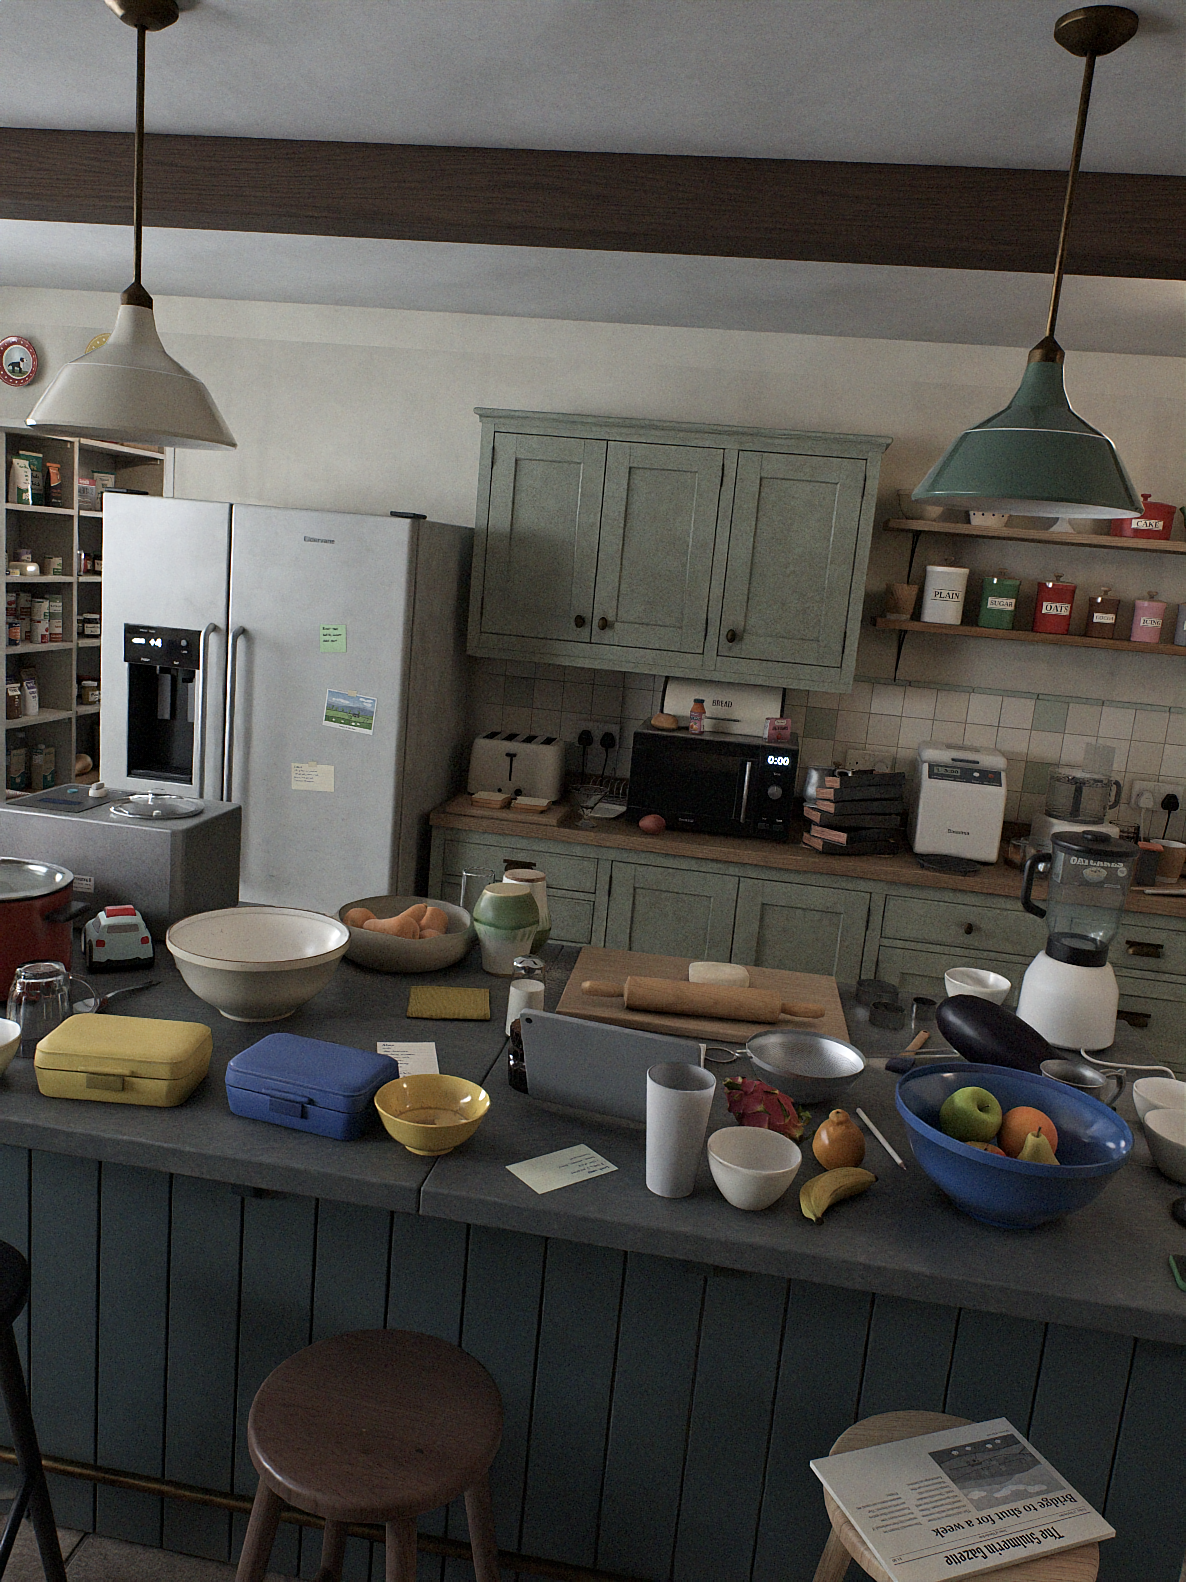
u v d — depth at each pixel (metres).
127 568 3.379
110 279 3.853
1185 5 1.513
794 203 2.206
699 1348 1.768
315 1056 1.630
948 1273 1.379
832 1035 2.019
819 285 3.107
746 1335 1.750
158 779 3.474
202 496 4.138
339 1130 1.551
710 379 3.809
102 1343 1.931
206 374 4.064
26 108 2.291
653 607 3.634
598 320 3.806
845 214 2.196
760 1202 1.460
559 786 3.825
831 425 3.775
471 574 3.901
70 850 2.215
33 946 1.884
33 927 1.878
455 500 4.002
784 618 3.578
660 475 3.566
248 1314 1.878
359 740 3.355
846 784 3.403
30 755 5.614
